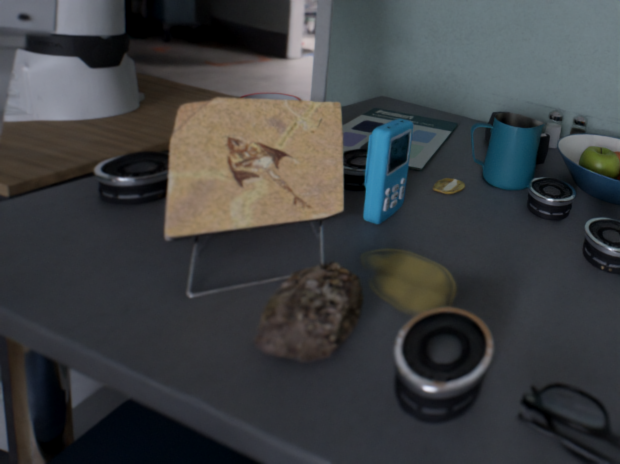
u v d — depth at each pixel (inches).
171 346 12.06
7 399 21.32
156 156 19.78
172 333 12.46
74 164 21.18
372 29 41.97
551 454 11.05
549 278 18.22
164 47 151.26
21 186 19.13
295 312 12.13
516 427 11.58
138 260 14.97
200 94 34.20
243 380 11.48
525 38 38.21
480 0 38.69
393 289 15.83
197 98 33.20
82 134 24.30
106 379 11.45
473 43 39.55
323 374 12.06
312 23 190.14
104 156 22.42
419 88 41.74
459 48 39.98
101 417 28.22
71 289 13.31
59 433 17.60
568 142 31.25
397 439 10.72
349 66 43.33
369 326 14.00
